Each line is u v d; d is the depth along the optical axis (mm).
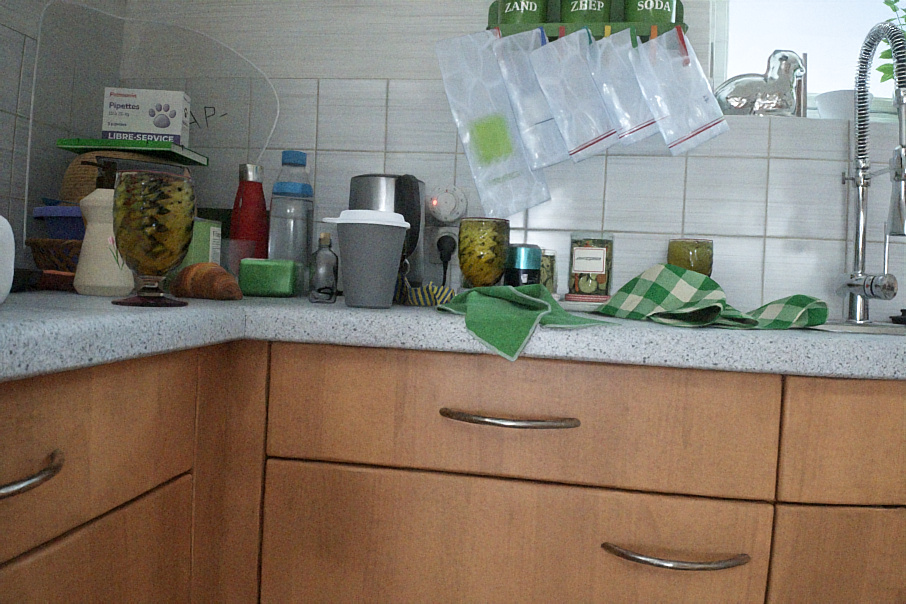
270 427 802
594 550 744
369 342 748
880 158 1234
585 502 746
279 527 800
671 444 732
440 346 736
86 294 828
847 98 1271
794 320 807
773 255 1264
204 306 719
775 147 1264
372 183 1165
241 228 1282
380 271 825
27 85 1186
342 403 789
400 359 778
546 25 1225
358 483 785
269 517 802
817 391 710
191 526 743
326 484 791
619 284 1306
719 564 696
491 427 762
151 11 1469
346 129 1391
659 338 701
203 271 885
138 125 1244
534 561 754
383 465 802
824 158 1251
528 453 756
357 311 762
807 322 829
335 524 789
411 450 776
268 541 802
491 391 762
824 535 707
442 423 771
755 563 718
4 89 1128
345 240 826
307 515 795
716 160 1280
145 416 643
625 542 739
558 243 1324
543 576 753
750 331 742
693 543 728
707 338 695
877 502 699
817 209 1252
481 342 714
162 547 680
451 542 768
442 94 1360
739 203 1273
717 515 725
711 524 726
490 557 762
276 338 765
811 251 1253
